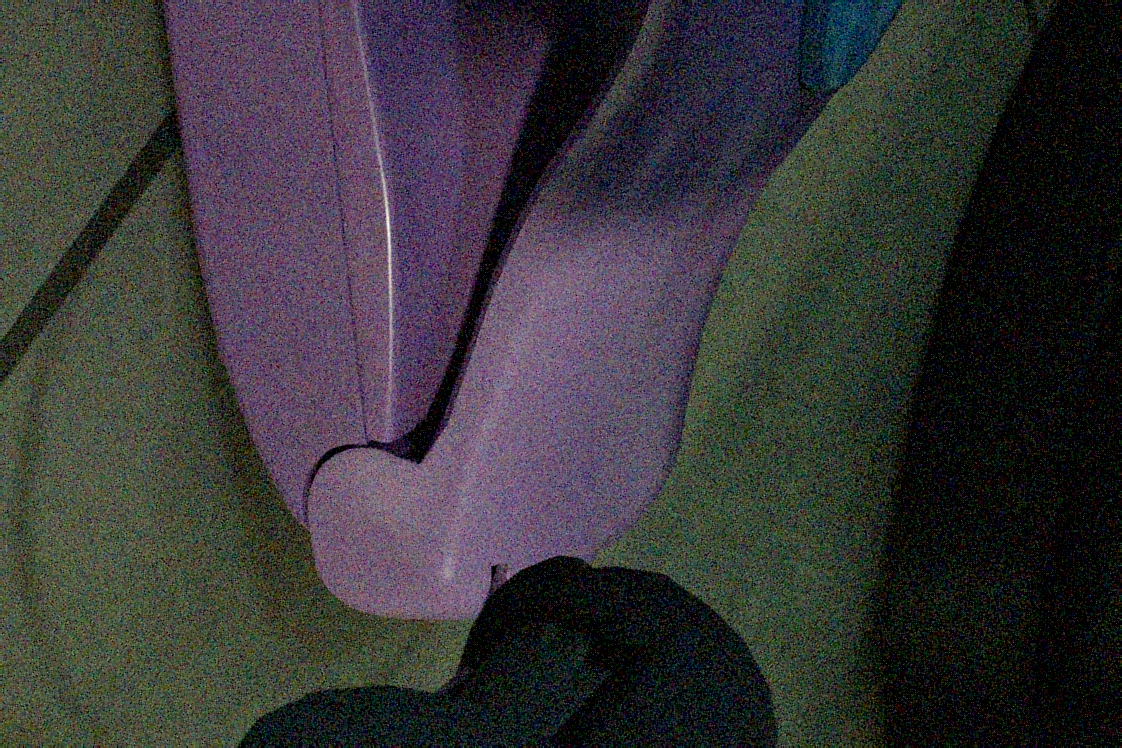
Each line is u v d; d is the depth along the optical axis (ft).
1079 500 1.091
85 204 0.630
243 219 0.646
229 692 0.729
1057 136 1.088
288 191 0.631
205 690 0.719
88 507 0.658
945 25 1.039
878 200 1.022
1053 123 1.092
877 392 1.065
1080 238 1.063
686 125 0.567
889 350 1.066
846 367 1.033
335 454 0.668
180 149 0.656
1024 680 1.084
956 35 1.050
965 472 1.078
